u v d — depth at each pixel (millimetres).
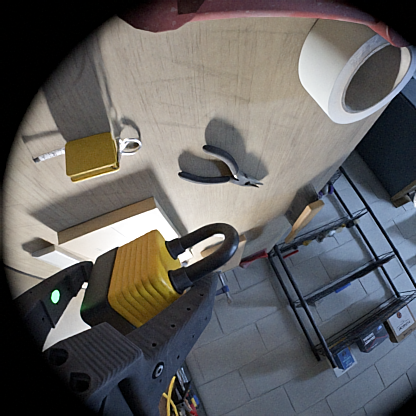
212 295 94
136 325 91
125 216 271
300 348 1270
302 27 156
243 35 147
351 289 1450
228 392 1131
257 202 458
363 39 131
